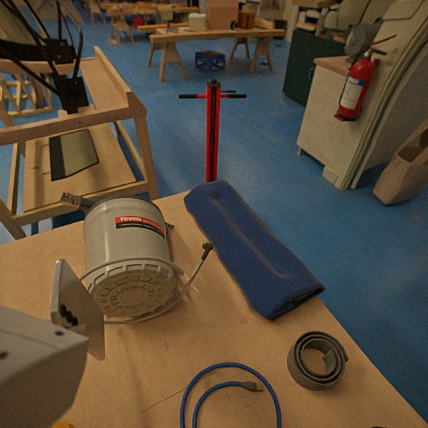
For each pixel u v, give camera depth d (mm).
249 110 3394
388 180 2031
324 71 2069
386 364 1282
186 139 2834
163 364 513
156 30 4210
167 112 3300
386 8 2830
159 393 475
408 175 1906
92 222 558
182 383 489
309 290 569
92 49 5727
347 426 449
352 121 1829
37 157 2096
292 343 547
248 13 4193
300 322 580
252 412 456
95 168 1992
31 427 168
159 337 551
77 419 446
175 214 813
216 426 440
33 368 152
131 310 538
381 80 1651
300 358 488
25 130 1318
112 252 479
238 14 4308
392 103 1729
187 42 6211
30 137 1351
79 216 1980
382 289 1587
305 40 3081
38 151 2161
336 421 452
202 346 541
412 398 1206
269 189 2259
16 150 2213
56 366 171
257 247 673
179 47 5814
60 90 1383
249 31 4036
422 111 1974
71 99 1372
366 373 504
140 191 1933
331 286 1603
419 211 2105
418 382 1248
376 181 2380
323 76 2096
